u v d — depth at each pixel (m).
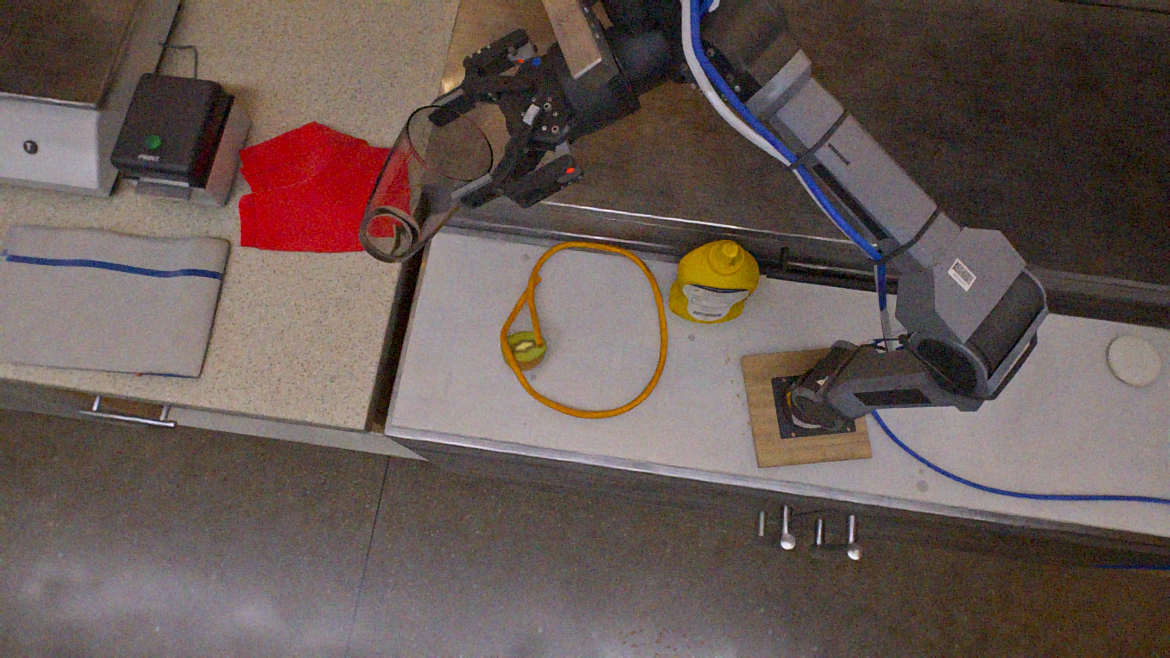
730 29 0.489
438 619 1.731
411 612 1.736
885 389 0.697
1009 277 0.533
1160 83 1.000
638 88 0.575
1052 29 1.025
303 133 1.049
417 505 1.807
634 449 0.946
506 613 1.736
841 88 0.996
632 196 0.949
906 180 0.519
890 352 0.727
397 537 1.785
